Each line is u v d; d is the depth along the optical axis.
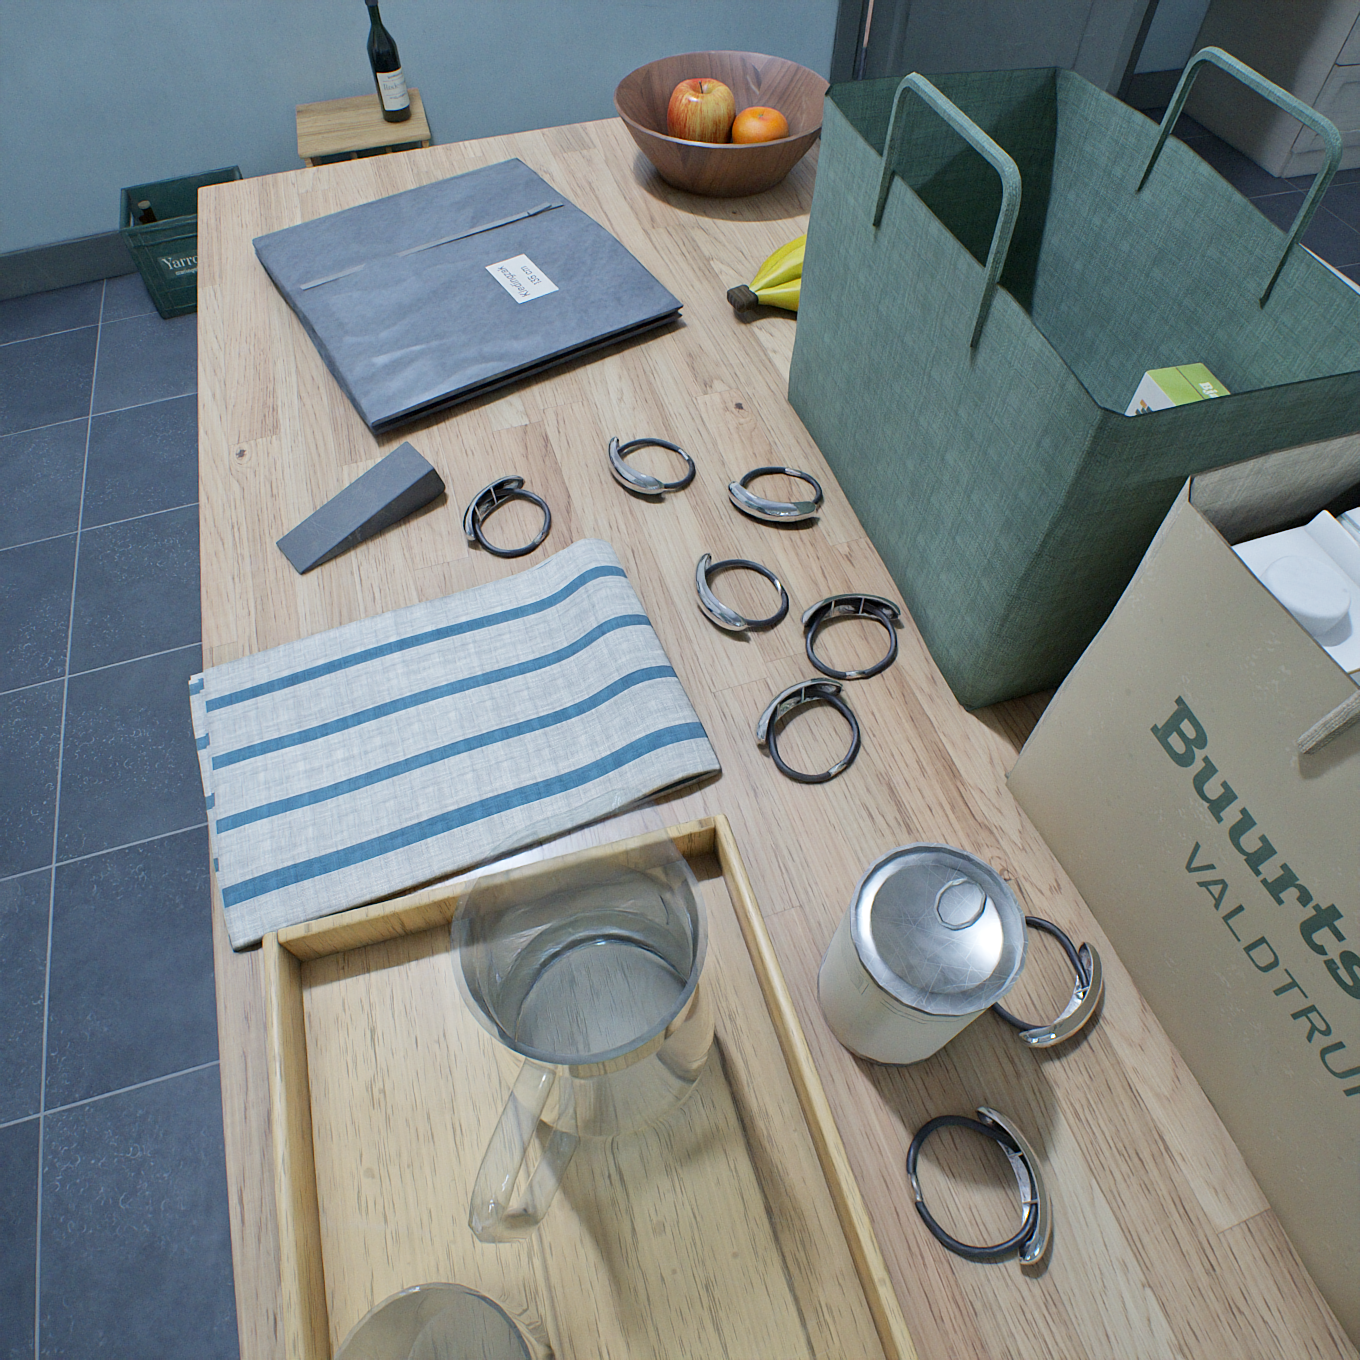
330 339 0.750
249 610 0.616
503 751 0.546
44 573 1.795
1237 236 0.490
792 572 0.636
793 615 0.614
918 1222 0.408
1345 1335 0.378
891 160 0.487
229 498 0.679
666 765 0.529
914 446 0.546
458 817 0.521
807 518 0.657
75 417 2.076
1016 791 0.529
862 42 2.578
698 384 0.755
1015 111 0.599
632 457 0.704
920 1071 0.447
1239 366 0.511
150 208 2.269
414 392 0.714
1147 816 0.417
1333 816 0.315
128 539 1.848
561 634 0.594
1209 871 0.387
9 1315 1.079
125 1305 1.090
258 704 0.563
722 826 0.481
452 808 0.524
